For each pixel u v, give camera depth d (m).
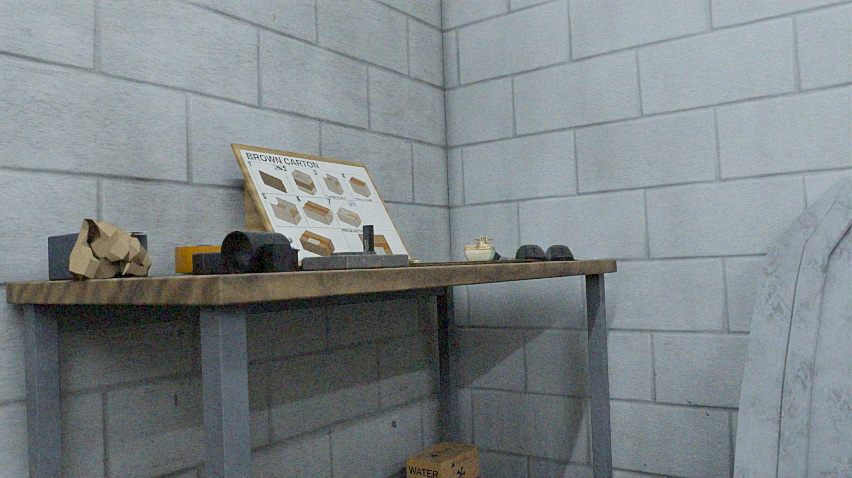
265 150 1.535
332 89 1.811
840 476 1.395
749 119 1.710
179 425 1.380
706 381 1.771
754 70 1.702
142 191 1.338
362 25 1.928
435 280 1.107
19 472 1.120
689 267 1.799
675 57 1.820
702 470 1.775
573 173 1.998
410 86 2.107
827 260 1.497
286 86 1.674
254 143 1.581
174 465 1.365
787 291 1.535
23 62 1.159
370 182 1.789
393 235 1.721
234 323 0.807
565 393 2.010
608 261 1.763
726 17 1.742
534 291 2.072
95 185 1.258
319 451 1.704
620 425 1.910
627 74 1.900
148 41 1.364
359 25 1.917
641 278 1.876
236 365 0.806
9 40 1.140
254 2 1.600
